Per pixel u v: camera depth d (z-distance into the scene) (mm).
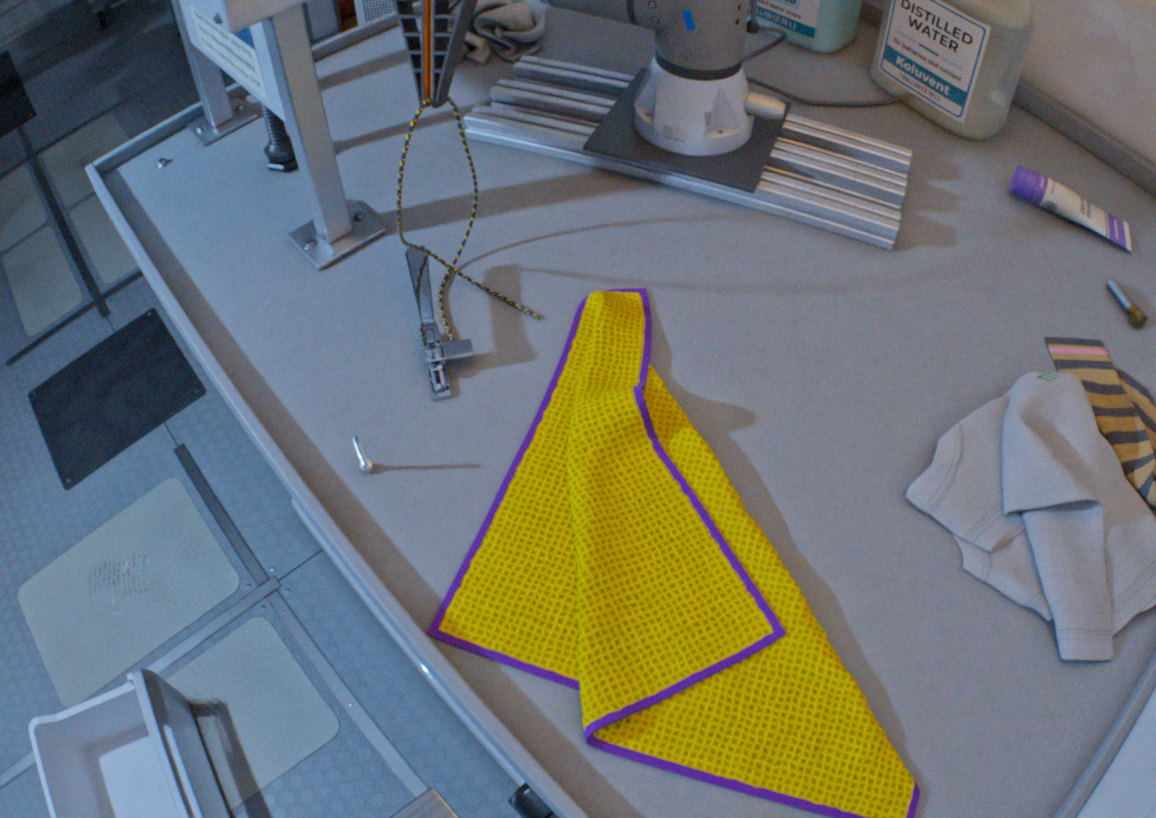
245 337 737
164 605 1485
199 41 809
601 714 520
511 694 544
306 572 1538
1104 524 579
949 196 853
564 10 1102
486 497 636
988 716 519
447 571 599
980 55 826
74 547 1554
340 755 1327
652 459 646
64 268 2082
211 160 910
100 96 2680
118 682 1384
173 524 1594
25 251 2144
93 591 1495
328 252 793
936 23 847
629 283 767
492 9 1000
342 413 684
